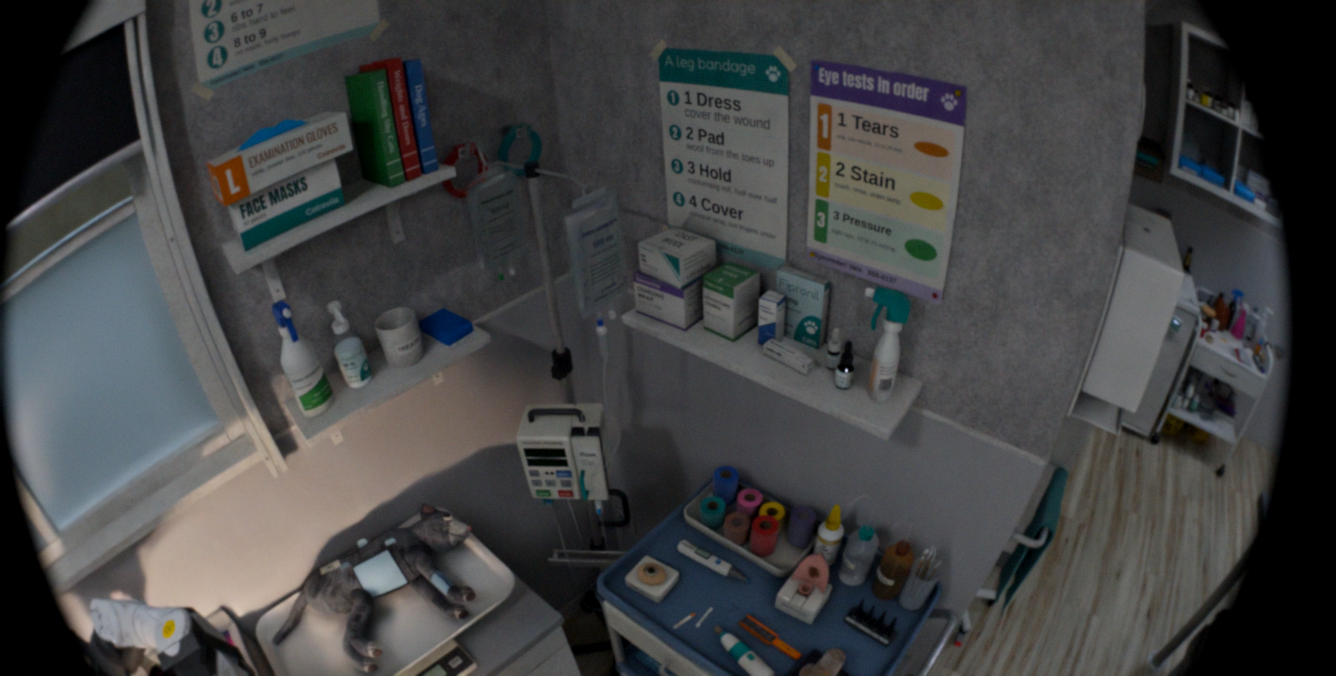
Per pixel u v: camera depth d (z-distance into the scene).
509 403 1.460
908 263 0.858
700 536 1.242
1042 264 0.699
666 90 1.034
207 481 0.870
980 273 0.781
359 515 1.204
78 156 0.517
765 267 1.076
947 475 0.965
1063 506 2.077
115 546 0.700
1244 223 1.722
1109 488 2.084
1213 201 1.863
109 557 0.688
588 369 1.640
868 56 0.752
